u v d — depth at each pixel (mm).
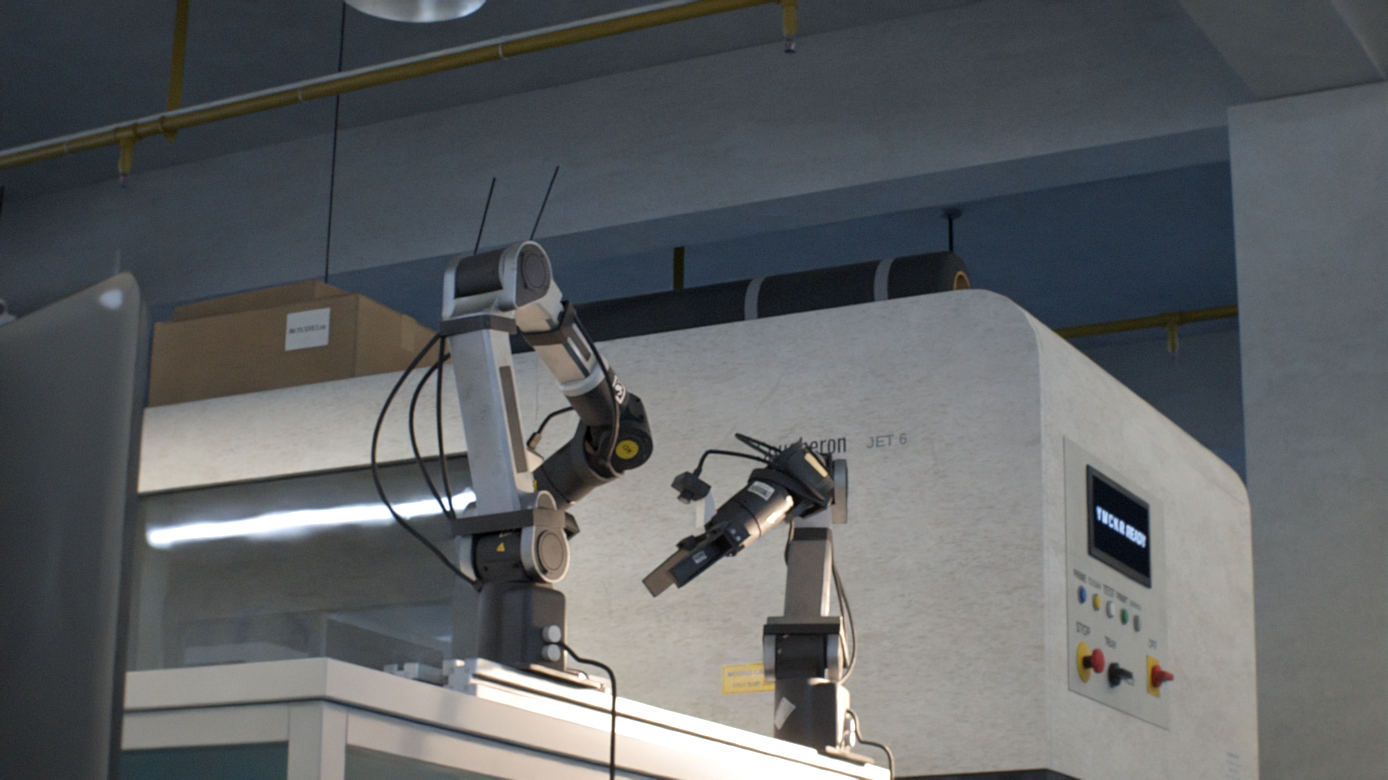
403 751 2230
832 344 4231
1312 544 7156
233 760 2559
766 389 4270
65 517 915
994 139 8162
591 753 2484
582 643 4317
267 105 7536
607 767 2526
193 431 4861
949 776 3933
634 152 8833
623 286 11293
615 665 4275
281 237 9521
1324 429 7225
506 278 2527
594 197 8866
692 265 10997
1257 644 7160
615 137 8889
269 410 4781
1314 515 7174
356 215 9369
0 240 10273
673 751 2624
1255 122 7571
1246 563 4983
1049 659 3921
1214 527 4810
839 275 4463
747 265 10985
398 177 9318
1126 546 4294
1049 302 11407
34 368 958
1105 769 4098
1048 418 4044
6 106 9300
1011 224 10414
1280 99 7549
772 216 8679
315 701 2142
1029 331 4062
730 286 4574
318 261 9401
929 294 4167
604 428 2694
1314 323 7321
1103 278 11063
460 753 2306
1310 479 7208
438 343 5121
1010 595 3962
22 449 952
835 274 4470
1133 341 11959
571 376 2654
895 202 8523
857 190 8419
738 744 2778
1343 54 7233
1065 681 3974
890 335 4182
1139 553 4353
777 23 8523
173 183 9868
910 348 4158
